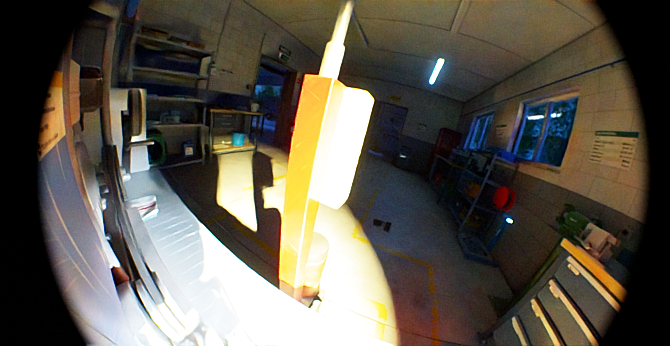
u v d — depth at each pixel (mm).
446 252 1599
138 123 261
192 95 1882
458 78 3156
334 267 1164
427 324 785
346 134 316
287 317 271
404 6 1582
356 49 3471
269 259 1064
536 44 1005
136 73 998
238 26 1993
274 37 2790
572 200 701
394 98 5465
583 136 638
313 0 1823
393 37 2504
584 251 267
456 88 3776
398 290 1051
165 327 87
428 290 1073
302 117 275
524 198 1369
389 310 880
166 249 286
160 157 1467
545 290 406
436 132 5211
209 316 208
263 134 5491
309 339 238
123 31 529
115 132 347
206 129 2345
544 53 1028
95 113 238
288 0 1843
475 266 1403
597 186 471
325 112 259
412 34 2209
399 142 5774
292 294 423
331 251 1324
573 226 513
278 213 1627
